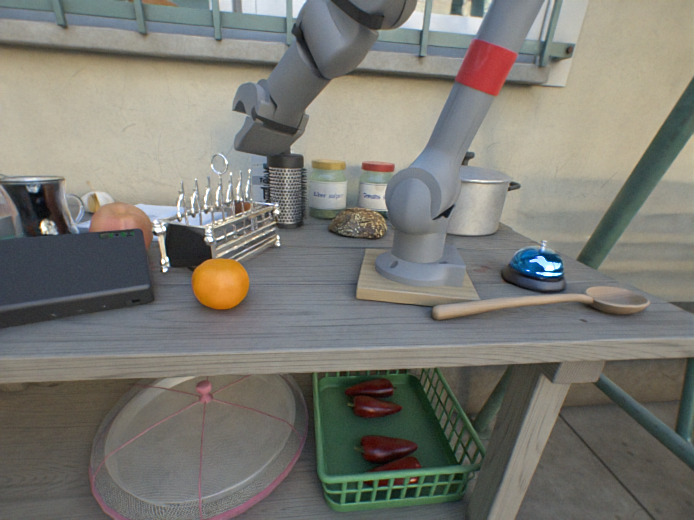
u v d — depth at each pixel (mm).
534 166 878
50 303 322
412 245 410
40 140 729
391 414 814
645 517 910
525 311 397
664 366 1247
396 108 784
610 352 356
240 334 327
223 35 690
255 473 635
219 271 342
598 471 1029
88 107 714
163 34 647
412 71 721
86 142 740
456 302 388
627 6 753
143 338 313
